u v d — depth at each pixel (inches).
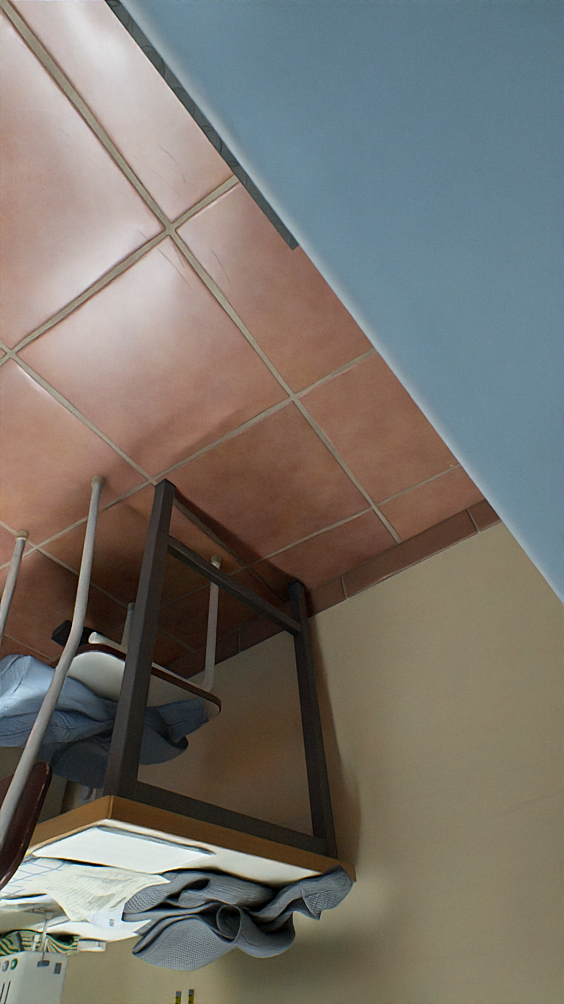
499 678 43.61
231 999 42.63
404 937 37.50
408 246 3.13
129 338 40.60
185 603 63.99
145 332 40.35
